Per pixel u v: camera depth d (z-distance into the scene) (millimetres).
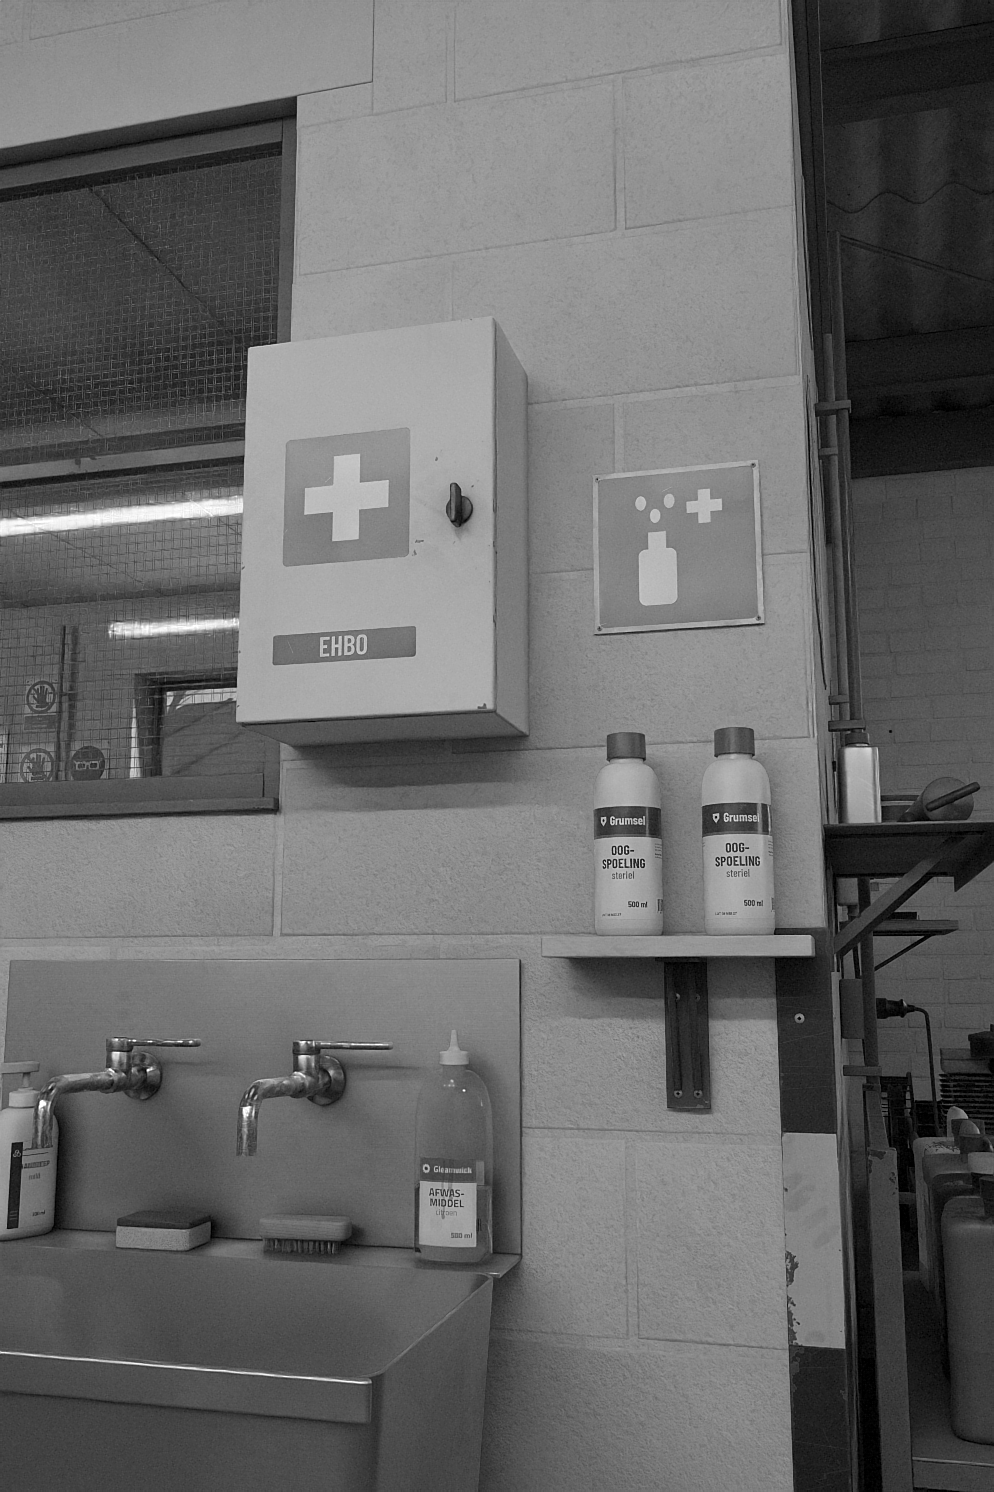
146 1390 981
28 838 1604
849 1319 1907
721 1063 1355
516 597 1431
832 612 4495
